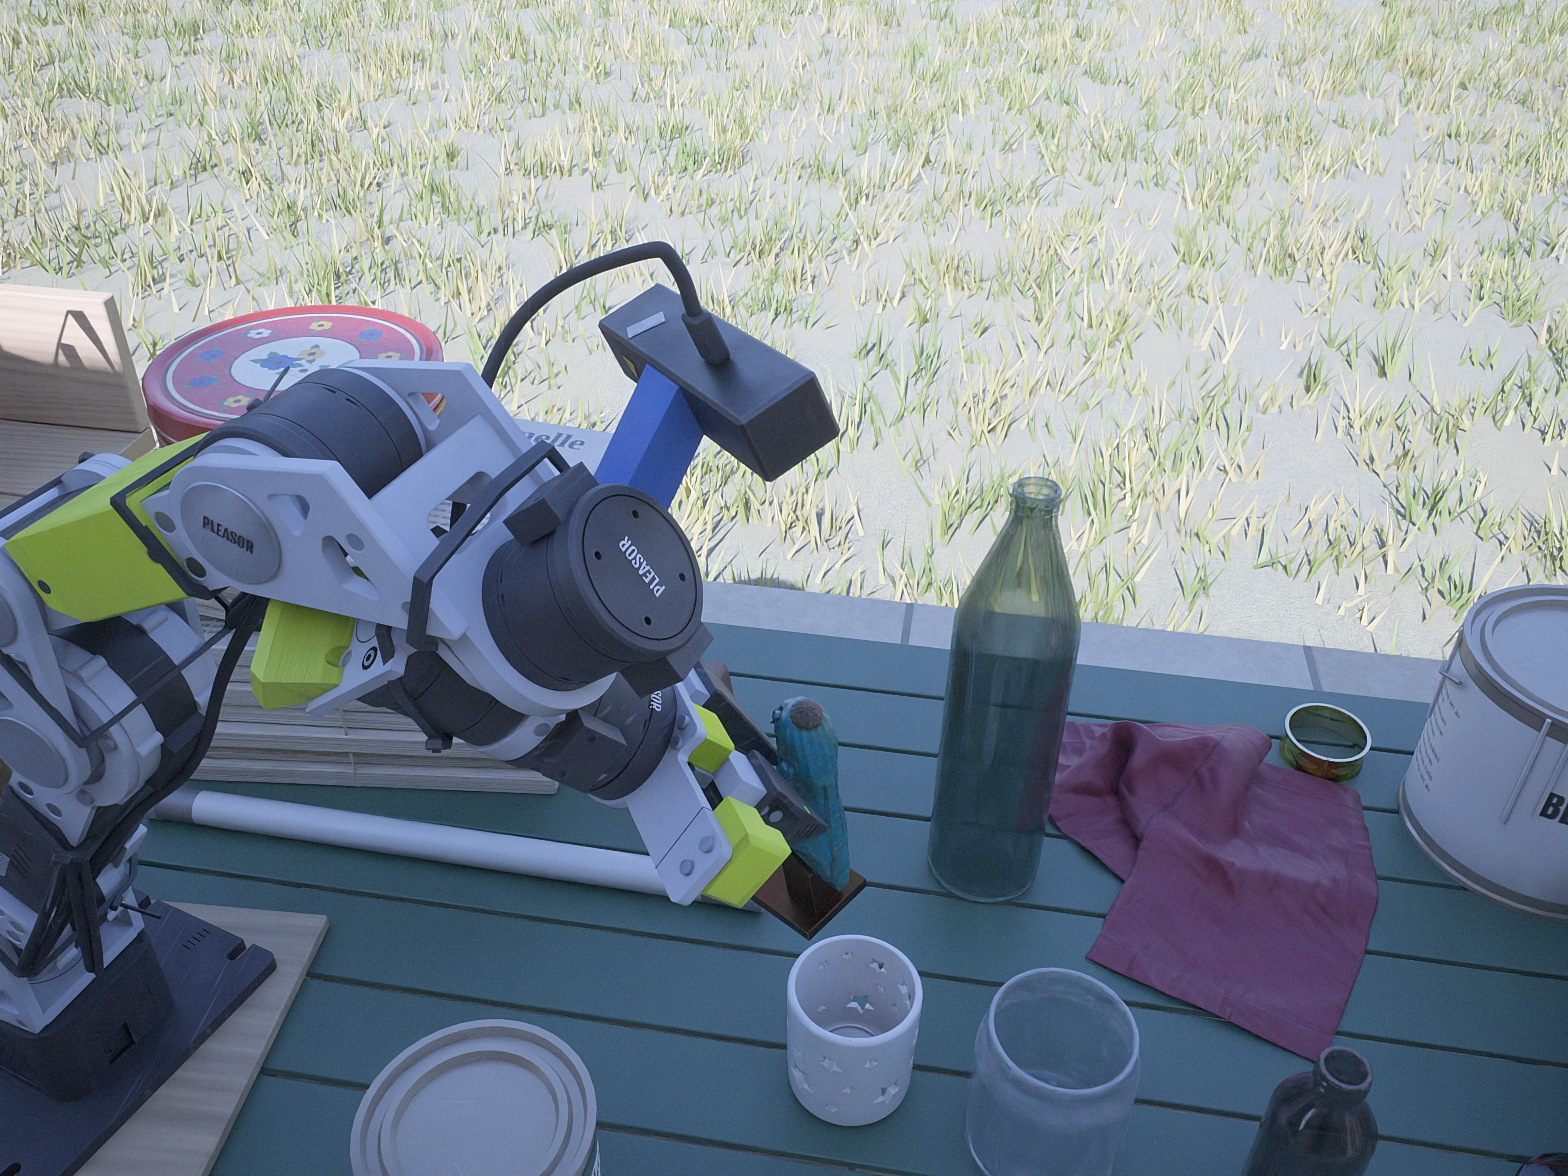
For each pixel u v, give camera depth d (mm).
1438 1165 724
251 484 395
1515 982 826
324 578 406
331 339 911
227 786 951
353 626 447
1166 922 857
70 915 624
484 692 442
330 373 441
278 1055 769
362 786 953
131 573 452
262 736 925
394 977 816
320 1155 718
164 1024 762
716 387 425
